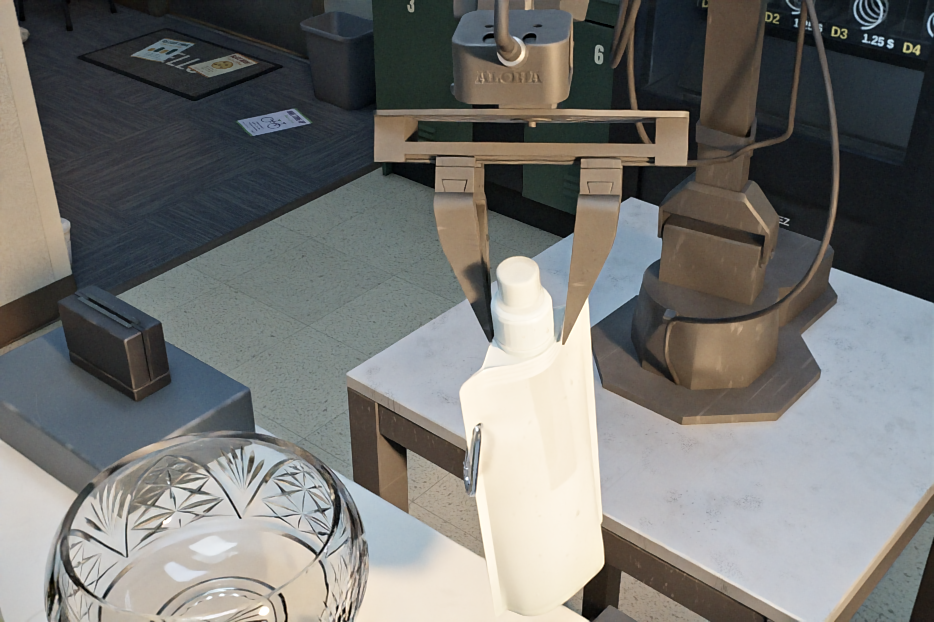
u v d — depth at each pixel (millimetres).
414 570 841
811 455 990
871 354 1117
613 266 1257
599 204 544
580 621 801
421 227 3201
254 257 3062
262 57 4307
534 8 531
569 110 533
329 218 3246
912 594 2061
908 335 1144
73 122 3801
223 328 2777
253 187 3407
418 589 826
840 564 883
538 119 561
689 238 1036
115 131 3742
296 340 2733
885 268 2199
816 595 856
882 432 1017
